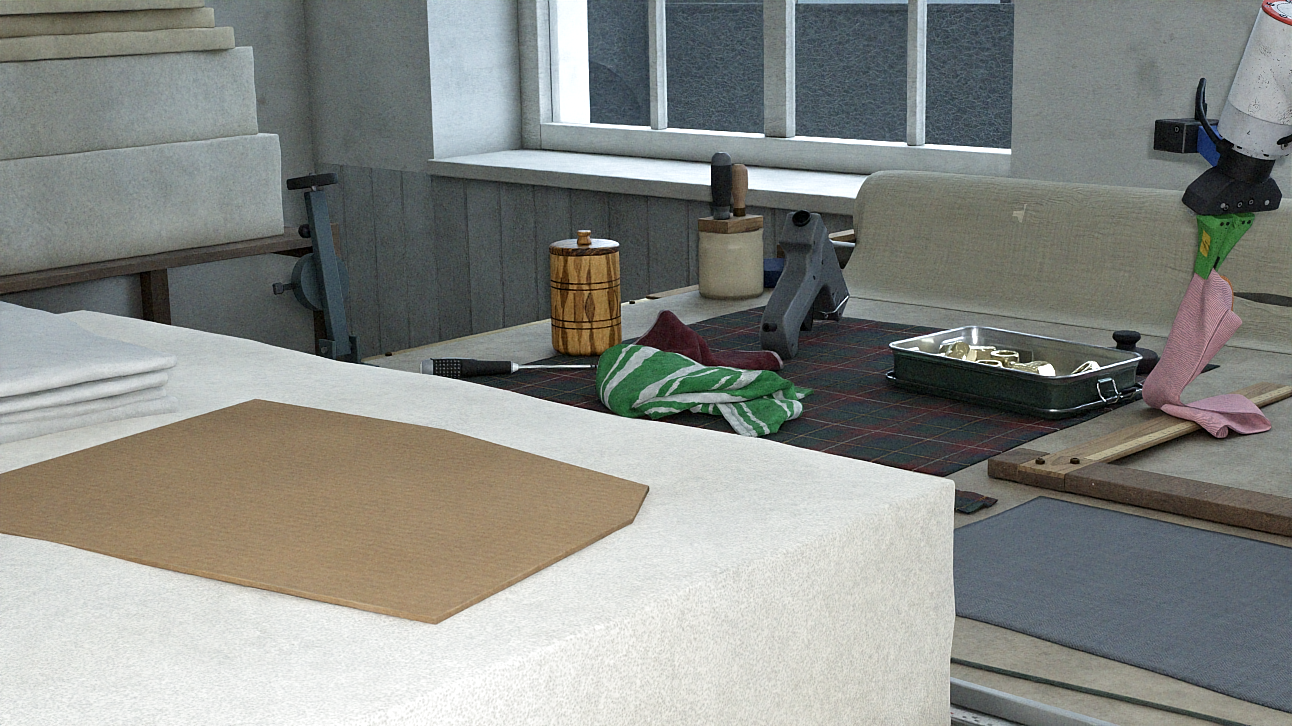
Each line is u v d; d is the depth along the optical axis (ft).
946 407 6.830
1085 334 8.101
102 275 10.895
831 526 3.502
